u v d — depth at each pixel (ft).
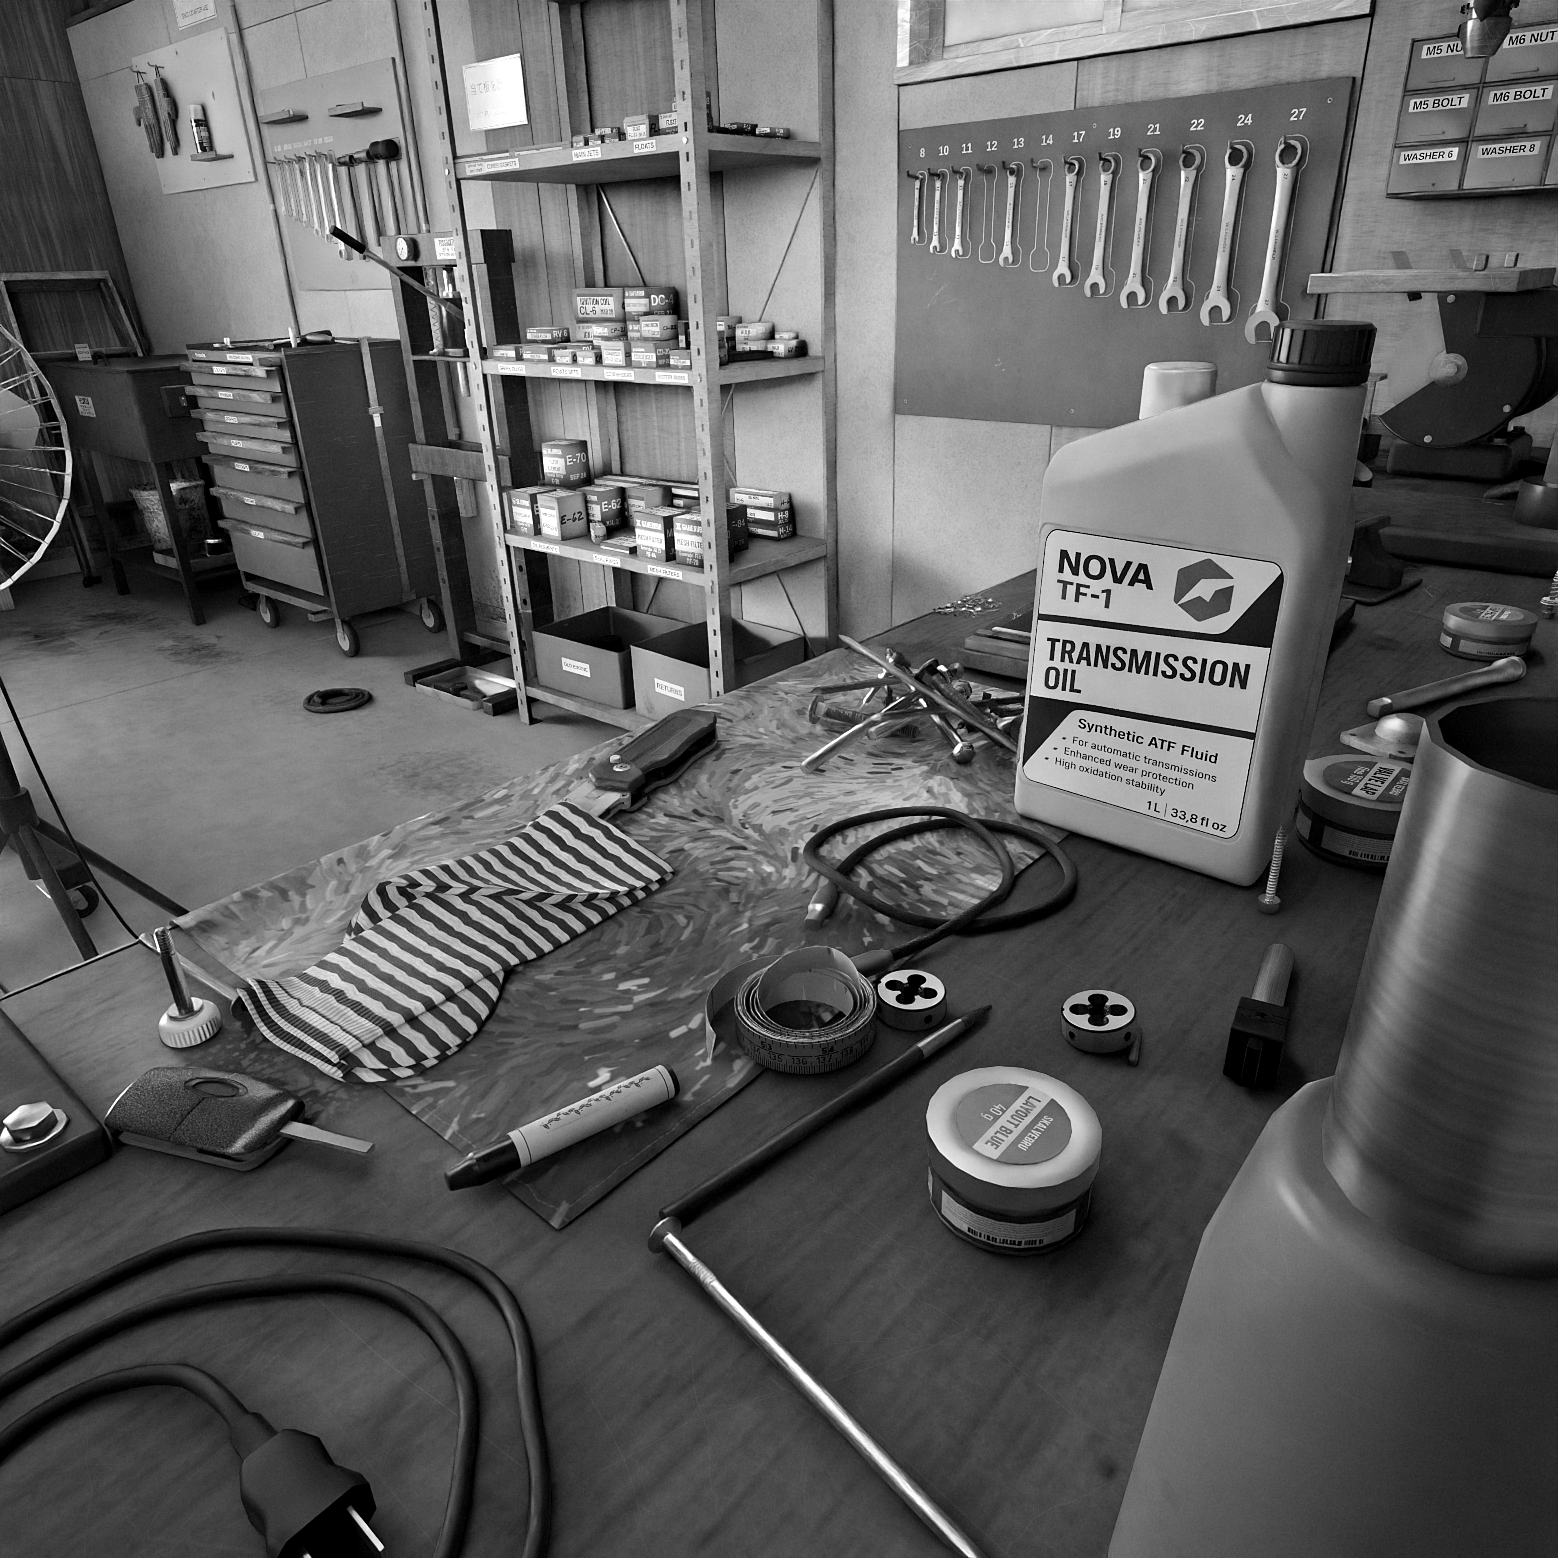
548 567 10.617
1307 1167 0.550
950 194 7.363
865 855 1.944
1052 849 1.928
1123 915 1.763
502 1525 0.929
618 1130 1.346
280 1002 1.565
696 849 1.997
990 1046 1.478
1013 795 2.156
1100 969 1.631
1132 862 1.916
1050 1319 1.095
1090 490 1.739
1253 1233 0.561
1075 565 1.803
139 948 1.755
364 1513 0.925
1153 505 1.684
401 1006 1.538
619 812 2.137
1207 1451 0.588
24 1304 1.145
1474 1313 0.476
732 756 2.372
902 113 7.435
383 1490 0.959
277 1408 1.031
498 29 9.588
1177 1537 0.622
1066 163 6.667
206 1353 1.087
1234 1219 0.588
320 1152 1.333
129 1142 1.341
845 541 8.993
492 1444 0.994
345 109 10.945
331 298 12.707
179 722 10.682
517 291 10.577
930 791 2.183
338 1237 1.192
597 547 9.010
